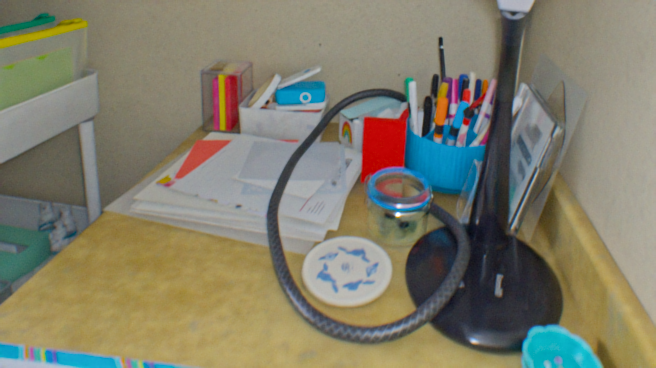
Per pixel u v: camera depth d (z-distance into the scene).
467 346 0.438
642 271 0.406
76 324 0.444
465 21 0.876
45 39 0.776
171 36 0.927
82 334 0.434
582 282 0.482
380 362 0.423
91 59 0.950
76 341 0.426
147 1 0.914
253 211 0.603
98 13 0.927
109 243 0.557
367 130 0.702
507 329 0.444
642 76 0.429
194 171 0.687
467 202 0.686
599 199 0.501
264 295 0.492
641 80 0.431
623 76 0.466
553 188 0.593
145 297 0.480
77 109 0.841
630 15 0.461
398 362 0.424
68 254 0.535
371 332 0.435
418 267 0.520
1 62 0.704
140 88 0.958
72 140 0.998
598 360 0.399
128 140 0.988
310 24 0.900
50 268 0.512
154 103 0.964
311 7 0.892
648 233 0.401
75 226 0.966
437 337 0.453
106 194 1.023
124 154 0.997
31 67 0.740
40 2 0.931
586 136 0.548
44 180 1.027
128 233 0.576
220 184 0.657
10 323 0.441
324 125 0.810
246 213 0.600
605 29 0.516
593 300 0.453
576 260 0.502
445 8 0.873
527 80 0.826
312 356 0.425
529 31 0.835
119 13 0.924
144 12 0.919
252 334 0.444
